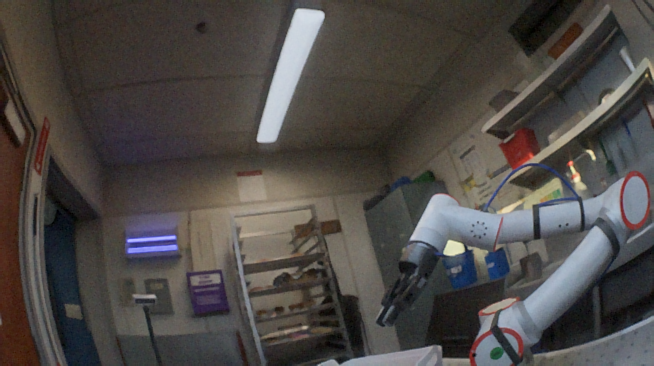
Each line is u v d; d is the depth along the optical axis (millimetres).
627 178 326
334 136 2660
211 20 1231
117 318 1573
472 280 1648
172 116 1800
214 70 1562
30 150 718
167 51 1300
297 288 1645
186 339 1632
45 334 500
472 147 2024
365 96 2203
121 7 900
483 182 1956
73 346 1208
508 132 1702
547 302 415
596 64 968
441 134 2313
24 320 378
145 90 1487
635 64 581
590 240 393
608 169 989
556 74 1139
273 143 2509
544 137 1449
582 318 1093
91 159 1664
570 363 375
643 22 439
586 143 1160
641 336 180
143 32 1113
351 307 2223
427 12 1499
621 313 768
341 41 1622
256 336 1412
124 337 1446
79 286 1467
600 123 1041
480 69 1844
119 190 1992
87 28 870
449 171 2271
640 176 298
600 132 1049
